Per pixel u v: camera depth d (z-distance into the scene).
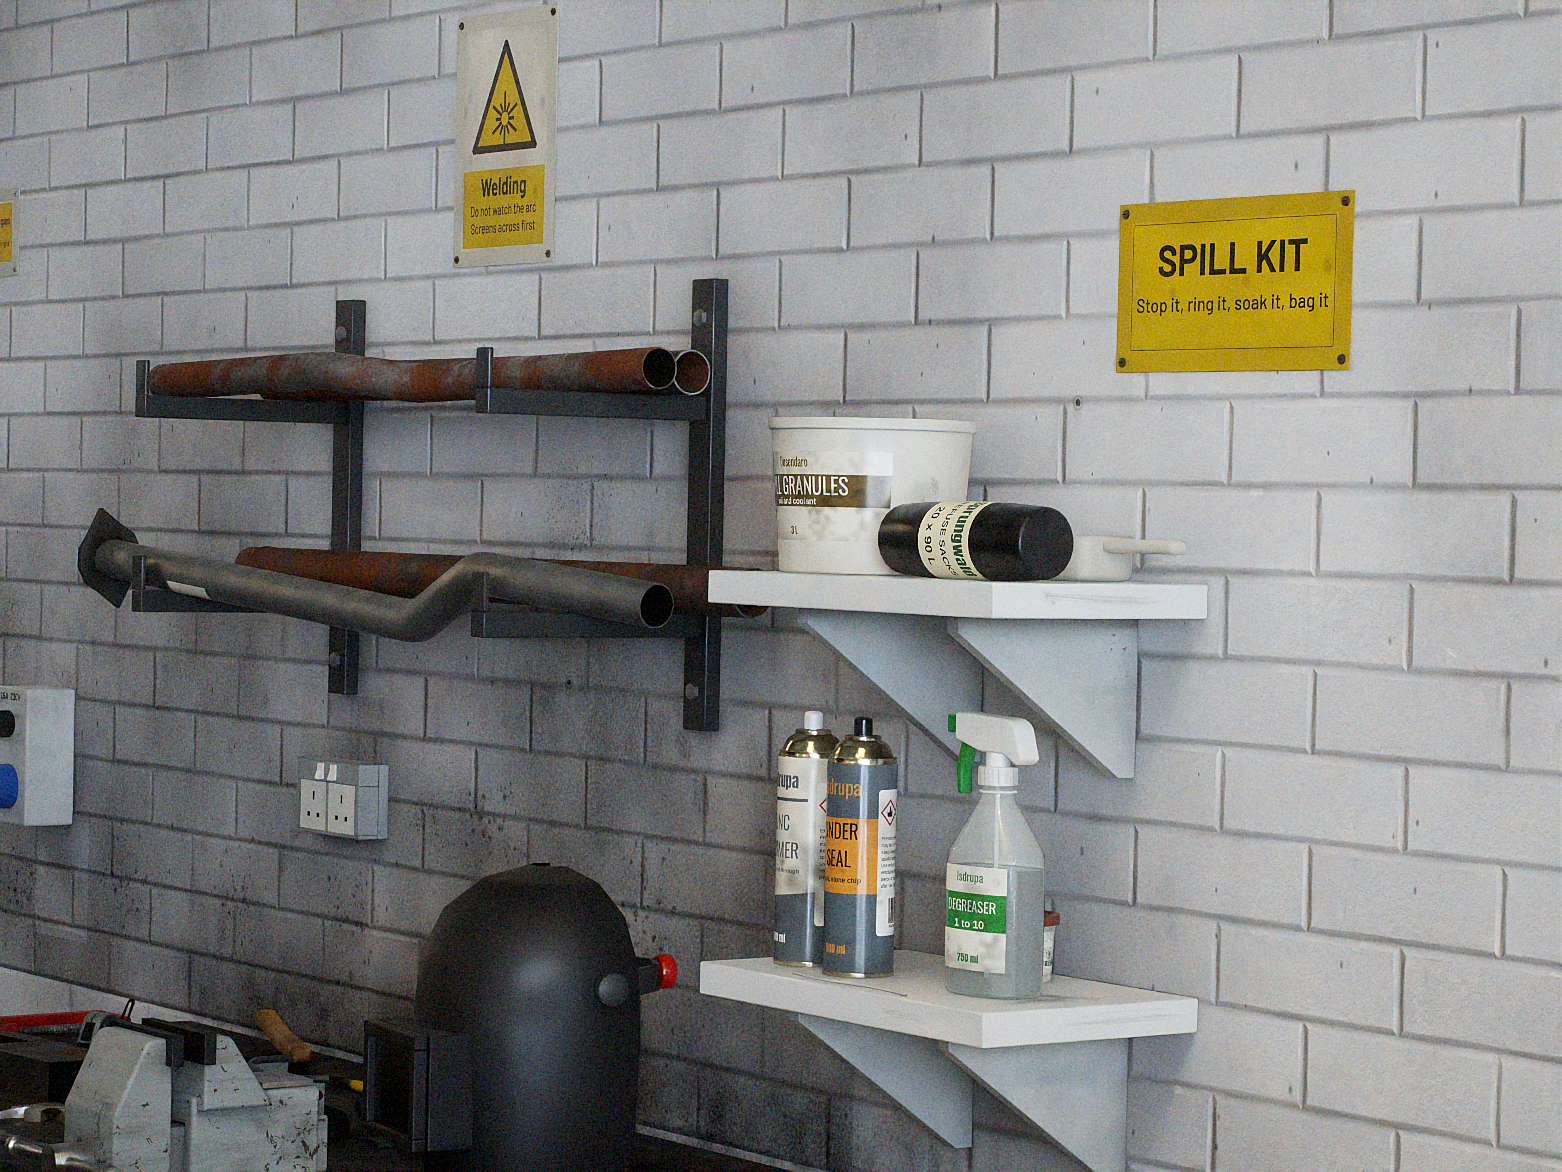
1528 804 3.207
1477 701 3.254
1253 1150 3.466
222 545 5.003
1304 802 3.417
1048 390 3.698
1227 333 3.498
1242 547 3.483
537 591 4.038
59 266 5.384
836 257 3.965
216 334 5.020
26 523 5.461
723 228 4.124
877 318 3.910
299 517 4.844
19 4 5.491
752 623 4.077
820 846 3.690
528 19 4.428
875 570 3.619
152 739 5.153
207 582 4.495
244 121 4.964
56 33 5.397
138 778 5.184
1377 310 3.350
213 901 5.015
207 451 5.037
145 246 5.179
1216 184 3.513
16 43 5.498
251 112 4.950
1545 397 3.196
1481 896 3.248
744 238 4.093
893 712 3.885
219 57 5.019
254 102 4.943
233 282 4.984
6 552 5.512
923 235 3.852
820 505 3.627
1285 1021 3.434
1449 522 3.281
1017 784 3.513
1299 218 3.425
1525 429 3.213
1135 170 3.601
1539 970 3.196
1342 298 3.382
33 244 5.450
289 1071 4.492
